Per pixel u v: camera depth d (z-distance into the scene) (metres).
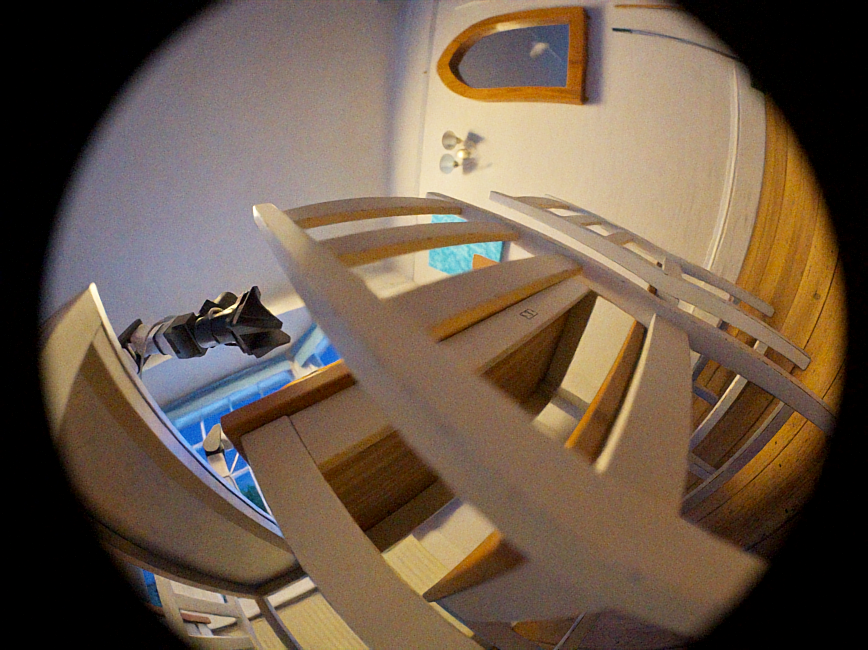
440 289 0.196
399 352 0.125
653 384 0.159
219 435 0.624
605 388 0.196
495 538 0.100
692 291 0.374
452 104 1.534
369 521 0.648
